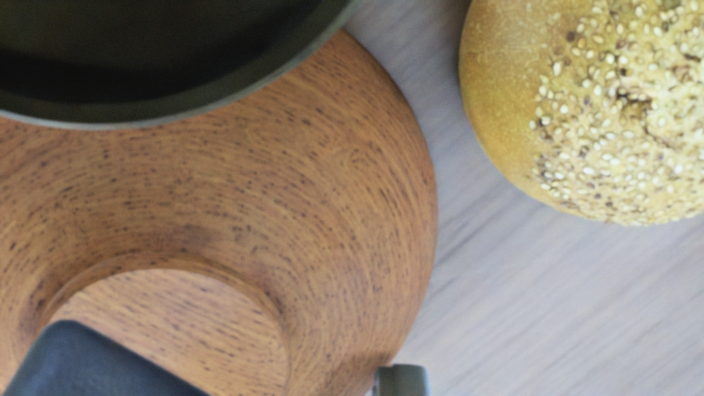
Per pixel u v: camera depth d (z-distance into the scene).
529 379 0.302
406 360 0.295
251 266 0.217
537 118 0.229
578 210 0.248
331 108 0.227
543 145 0.232
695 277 0.291
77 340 0.094
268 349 0.220
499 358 0.297
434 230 0.256
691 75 0.220
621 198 0.238
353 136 0.229
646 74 0.220
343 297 0.230
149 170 0.212
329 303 0.228
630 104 0.224
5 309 0.220
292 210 0.219
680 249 0.286
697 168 0.232
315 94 0.226
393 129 0.240
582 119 0.225
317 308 0.227
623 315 0.295
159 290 0.211
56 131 0.214
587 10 0.219
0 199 0.216
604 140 0.226
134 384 0.094
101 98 0.134
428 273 0.257
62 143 0.213
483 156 0.267
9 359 0.225
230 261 0.216
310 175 0.221
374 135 0.233
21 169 0.214
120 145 0.212
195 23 0.141
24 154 0.214
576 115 0.225
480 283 0.285
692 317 0.297
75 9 0.141
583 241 0.282
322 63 0.231
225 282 0.212
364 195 0.229
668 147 0.228
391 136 0.238
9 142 0.216
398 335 0.252
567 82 0.223
